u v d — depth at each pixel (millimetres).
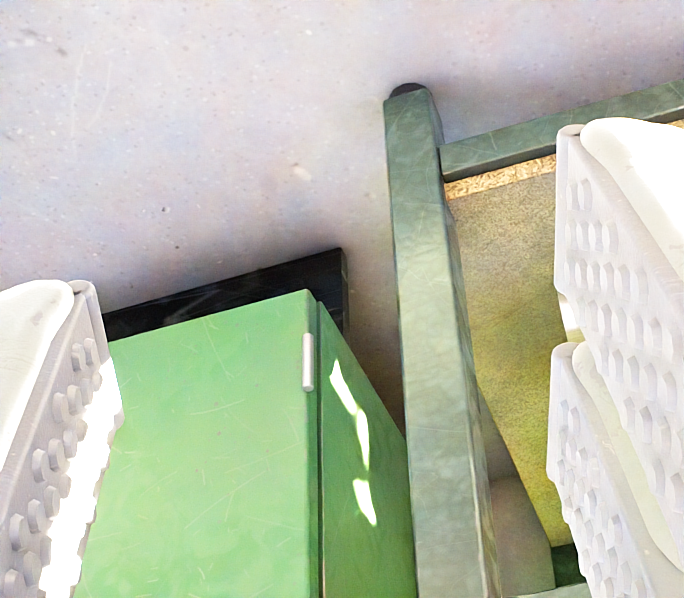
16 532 80
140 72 728
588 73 733
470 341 609
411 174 674
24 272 881
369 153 789
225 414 700
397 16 697
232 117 761
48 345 100
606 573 100
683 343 72
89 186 809
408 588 788
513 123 768
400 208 658
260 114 760
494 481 1137
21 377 94
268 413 687
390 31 706
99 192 814
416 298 606
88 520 101
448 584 486
